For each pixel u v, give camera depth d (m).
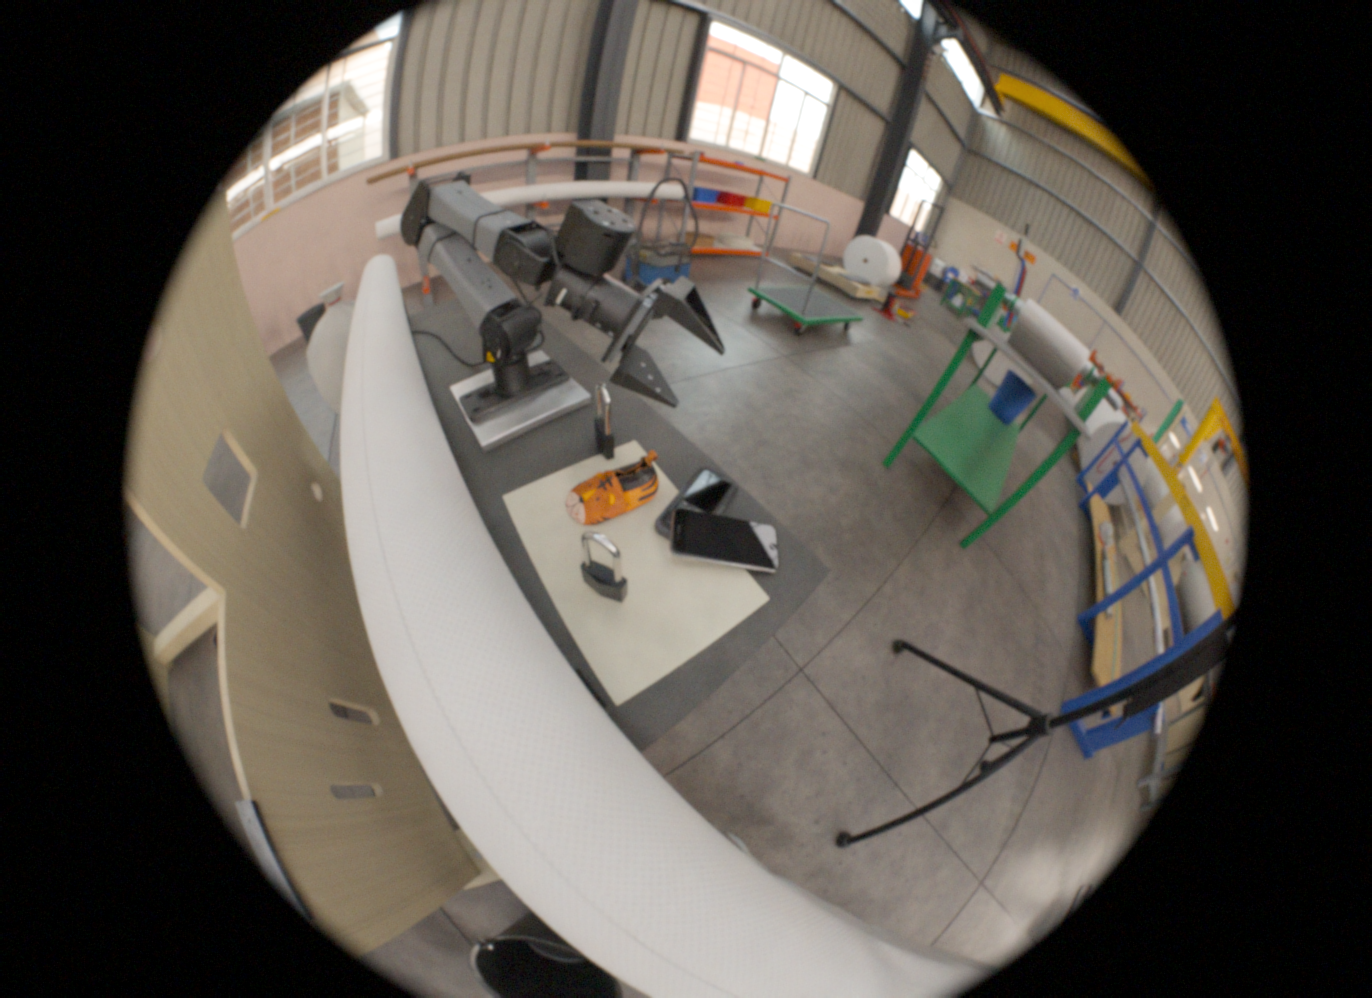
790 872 0.537
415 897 0.185
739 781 0.706
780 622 0.381
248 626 0.223
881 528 1.298
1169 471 0.689
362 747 0.383
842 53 1.831
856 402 1.867
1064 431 3.220
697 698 0.318
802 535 1.216
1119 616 0.992
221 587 0.181
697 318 0.331
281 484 0.448
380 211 1.588
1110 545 1.338
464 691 0.150
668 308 0.325
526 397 0.523
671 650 0.345
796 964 0.065
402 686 0.145
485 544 0.249
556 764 0.143
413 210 0.279
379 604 0.168
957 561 1.257
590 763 0.154
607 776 0.152
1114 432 1.790
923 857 0.516
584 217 0.258
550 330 0.704
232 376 0.250
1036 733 0.384
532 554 0.384
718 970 0.064
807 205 4.370
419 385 0.348
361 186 1.246
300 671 0.321
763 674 0.899
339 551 0.677
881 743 0.784
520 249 0.298
